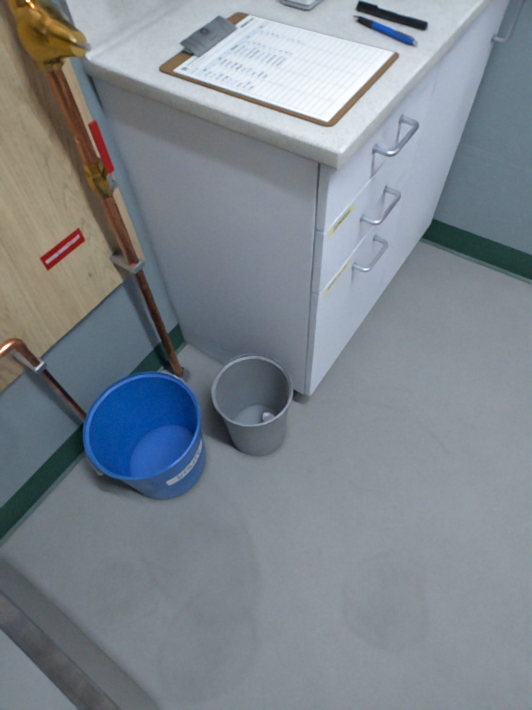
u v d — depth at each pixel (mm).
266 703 982
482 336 1463
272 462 1263
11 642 1027
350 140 619
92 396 1220
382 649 1025
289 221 775
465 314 1512
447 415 1320
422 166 1105
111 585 1114
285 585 1099
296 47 749
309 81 693
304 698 984
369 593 1084
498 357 1418
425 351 1440
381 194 923
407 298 1558
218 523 1181
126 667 1026
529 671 998
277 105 661
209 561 1134
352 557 1127
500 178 1384
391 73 704
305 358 1101
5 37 652
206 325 1298
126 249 949
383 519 1172
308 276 856
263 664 1018
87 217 910
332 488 1219
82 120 731
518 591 1077
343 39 757
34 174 776
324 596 1084
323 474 1240
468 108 1235
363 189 813
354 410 1339
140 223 1067
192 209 916
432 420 1313
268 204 775
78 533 1183
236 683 1002
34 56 619
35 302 900
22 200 780
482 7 837
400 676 999
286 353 1139
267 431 1115
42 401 1070
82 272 965
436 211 1589
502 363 1406
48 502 1229
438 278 1600
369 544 1141
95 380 1199
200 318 1287
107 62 754
